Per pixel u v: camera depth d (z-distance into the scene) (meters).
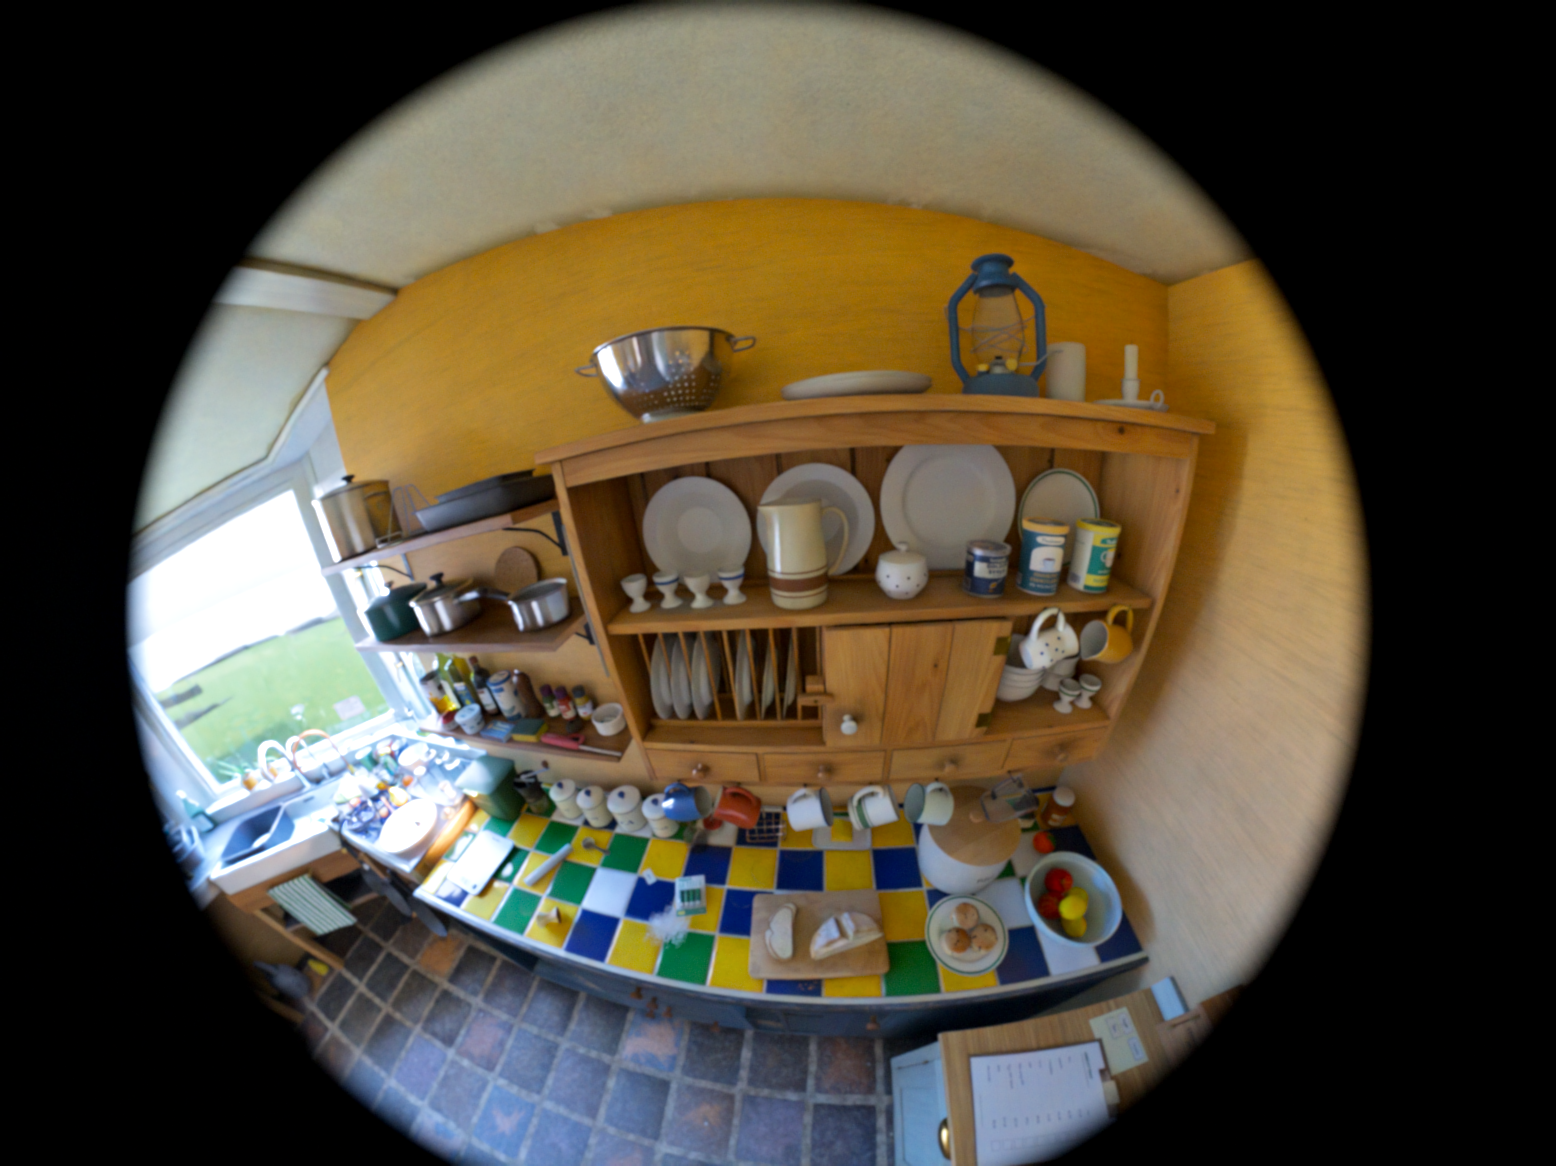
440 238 0.431
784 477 0.652
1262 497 0.314
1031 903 0.602
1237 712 0.378
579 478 0.519
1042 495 0.608
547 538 0.764
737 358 0.608
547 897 0.851
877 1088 0.755
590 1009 1.080
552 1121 0.651
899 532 0.668
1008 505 0.611
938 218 0.433
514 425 0.708
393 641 0.778
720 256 0.521
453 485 0.790
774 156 0.350
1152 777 0.573
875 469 0.654
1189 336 0.370
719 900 0.846
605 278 0.554
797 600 0.594
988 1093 0.348
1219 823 0.375
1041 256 0.423
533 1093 0.733
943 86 0.183
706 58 0.181
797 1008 0.579
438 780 1.214
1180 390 0.433
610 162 0.345
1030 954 0.561
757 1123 0.694
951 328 0.443
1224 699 0.409
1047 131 0.195
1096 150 0.189
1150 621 0.476
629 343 0.411
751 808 0.745
